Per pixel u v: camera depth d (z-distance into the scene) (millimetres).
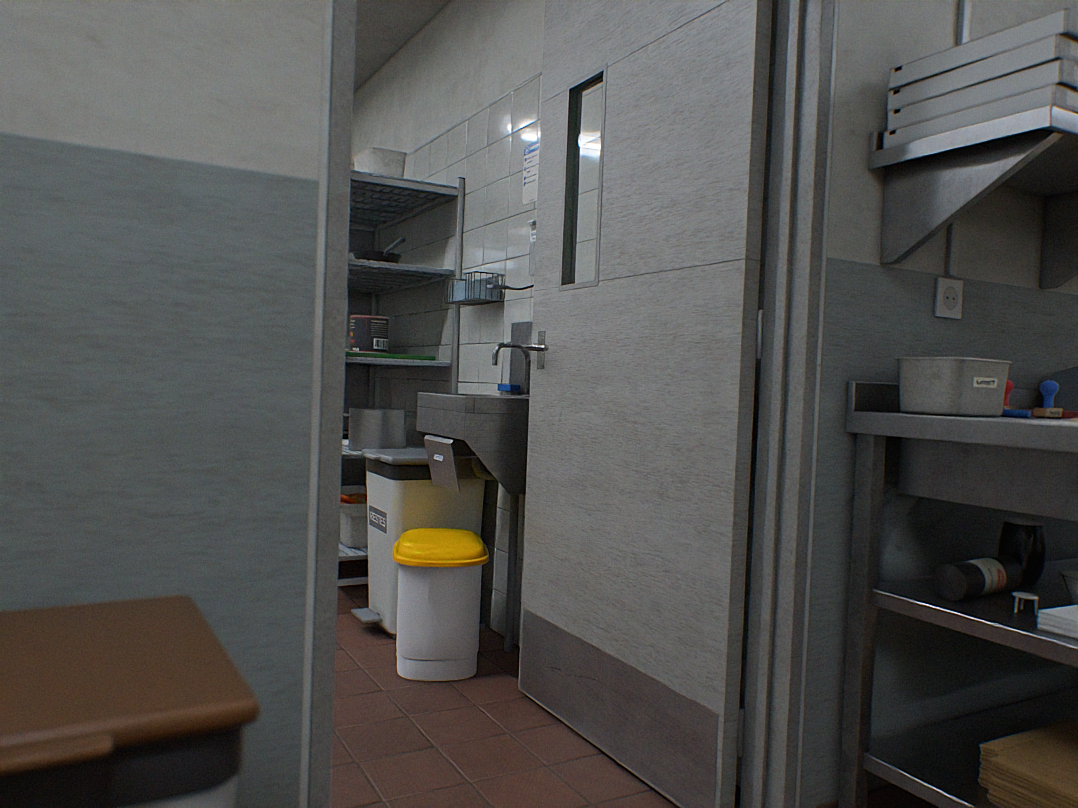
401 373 4043
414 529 2830
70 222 1010
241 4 1093
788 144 1653
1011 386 1775
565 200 2328
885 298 1724
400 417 3428
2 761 616
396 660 2750
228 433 1109
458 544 2610
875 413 1618
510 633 2875
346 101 1165
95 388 1031
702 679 1785
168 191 1060
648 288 1981
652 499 1951
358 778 1937
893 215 1682
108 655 823
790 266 1656
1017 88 1436
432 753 2082
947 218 1579
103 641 864
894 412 1716
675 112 1905
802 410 1624
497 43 3185
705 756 1770
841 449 1681
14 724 659
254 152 1109
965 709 1919
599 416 2154
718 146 1774
